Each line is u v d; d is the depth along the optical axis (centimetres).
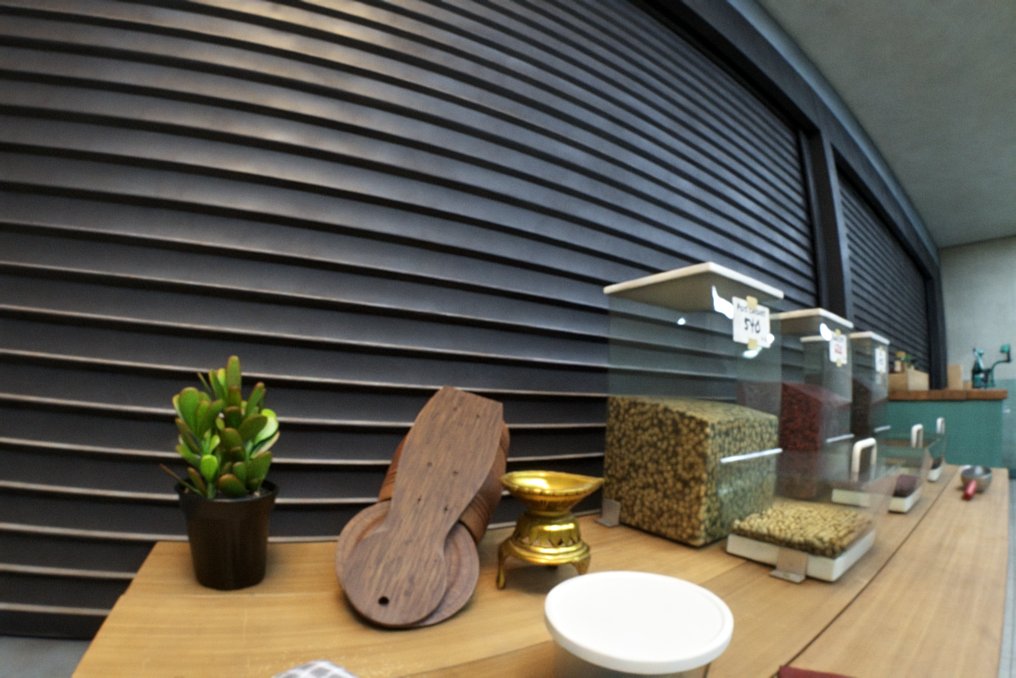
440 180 78.8
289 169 66.0
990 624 23.4
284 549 47.9
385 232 72.7
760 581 42.5
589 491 45.4
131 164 52.7
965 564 35.9
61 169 47.0
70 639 42.2
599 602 25.2
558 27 98.6
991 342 320.1
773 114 160.7
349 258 70.6
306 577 41.3
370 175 73.1
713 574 45.9
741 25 135.1
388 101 74.9
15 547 40.5
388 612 33.2
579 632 21.5
